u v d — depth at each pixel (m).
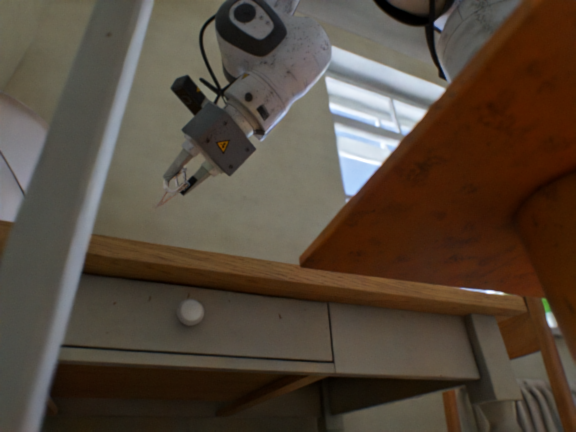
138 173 1.387
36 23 1.538
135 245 0.465
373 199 0.272
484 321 0.671
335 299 0.588
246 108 0.540
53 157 0.181
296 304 0.565
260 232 1.454
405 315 0.634
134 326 0.463
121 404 0.909
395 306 0.626
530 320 0.972
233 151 0.559
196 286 0.527
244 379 0.644
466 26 0.365
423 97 2.824
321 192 1.695
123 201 1.304
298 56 0.546
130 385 0.660
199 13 2.080
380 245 0.330
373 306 0.621
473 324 0.660
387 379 0.873
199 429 1.027
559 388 0.849
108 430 0.950
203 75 1.815
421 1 0.447
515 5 0.341
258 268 0.514
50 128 0.187
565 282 0.242
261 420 1.098
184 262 0.478
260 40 0.534
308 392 1.097
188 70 1.793
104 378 0.602
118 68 0.214
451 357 0.624
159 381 0.636
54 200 0.173
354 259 0.352
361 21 2.726
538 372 1.615
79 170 0.182
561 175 0.255
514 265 0.377
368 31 2.744
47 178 0.176
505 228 0.313
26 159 0.613
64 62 1.532
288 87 0.554
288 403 1.059
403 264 0.365
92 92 0.202
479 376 0.625
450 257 0.356
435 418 1.313
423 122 0.218
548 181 0.261
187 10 2.053
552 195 0.258
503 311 0.672
